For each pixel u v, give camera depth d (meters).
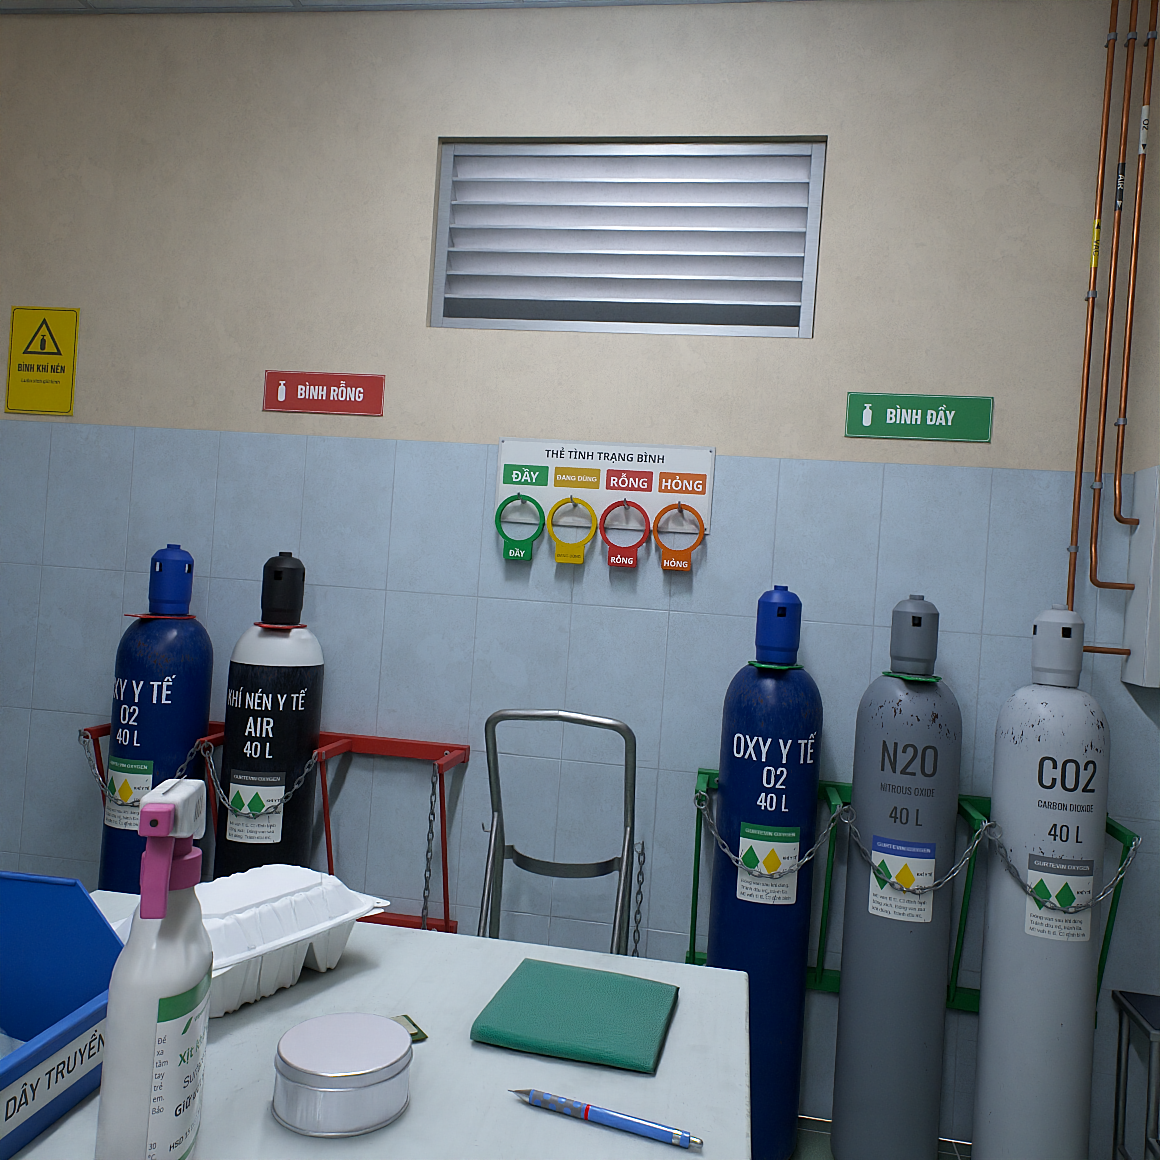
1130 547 2.322
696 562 2.490
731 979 0.949
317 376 2.654
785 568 2.456
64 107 2.787
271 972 0.839
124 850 2.425
